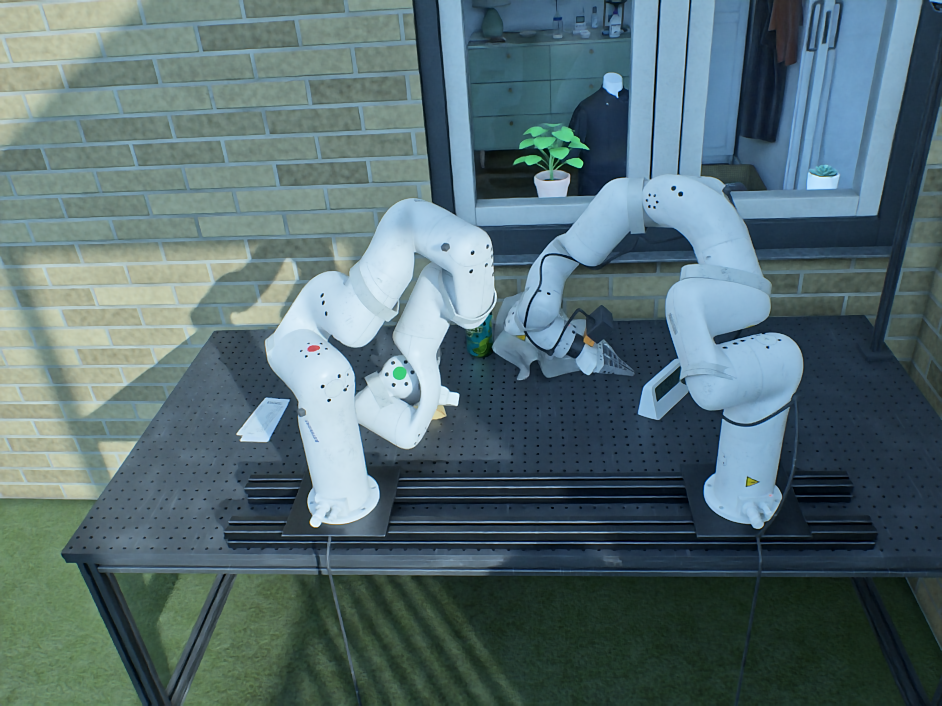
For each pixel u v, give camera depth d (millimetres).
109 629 1498
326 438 1254
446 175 1937
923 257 1923
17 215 2083
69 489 2606
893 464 1433
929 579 1984
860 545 1258
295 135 1902
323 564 1348
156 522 1431
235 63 1824
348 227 2017
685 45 1741
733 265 1166
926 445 1471
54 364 2336
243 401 1752
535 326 1518
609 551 1298
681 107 1812
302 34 1776
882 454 1458
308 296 1269
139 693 1601
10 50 1853
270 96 1857
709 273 1161
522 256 2020
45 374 2359
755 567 1297
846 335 1820
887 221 1899
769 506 1257
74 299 2208
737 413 1208
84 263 2143
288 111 1872
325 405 1216
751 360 1129
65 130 1946
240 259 2094
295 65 1814
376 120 1865
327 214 2003
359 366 1846
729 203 1188
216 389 1801
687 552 1285
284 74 1827
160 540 1390
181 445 1627
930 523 1303
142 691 1599
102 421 2437
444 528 1313
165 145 1944
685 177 1198
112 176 2000
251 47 1801
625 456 1503
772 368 1133
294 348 1234
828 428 1534
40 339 2292
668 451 1507
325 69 1813
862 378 1670
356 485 1326
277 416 1691
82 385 2368
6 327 2280
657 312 2067
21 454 2542
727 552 1279
